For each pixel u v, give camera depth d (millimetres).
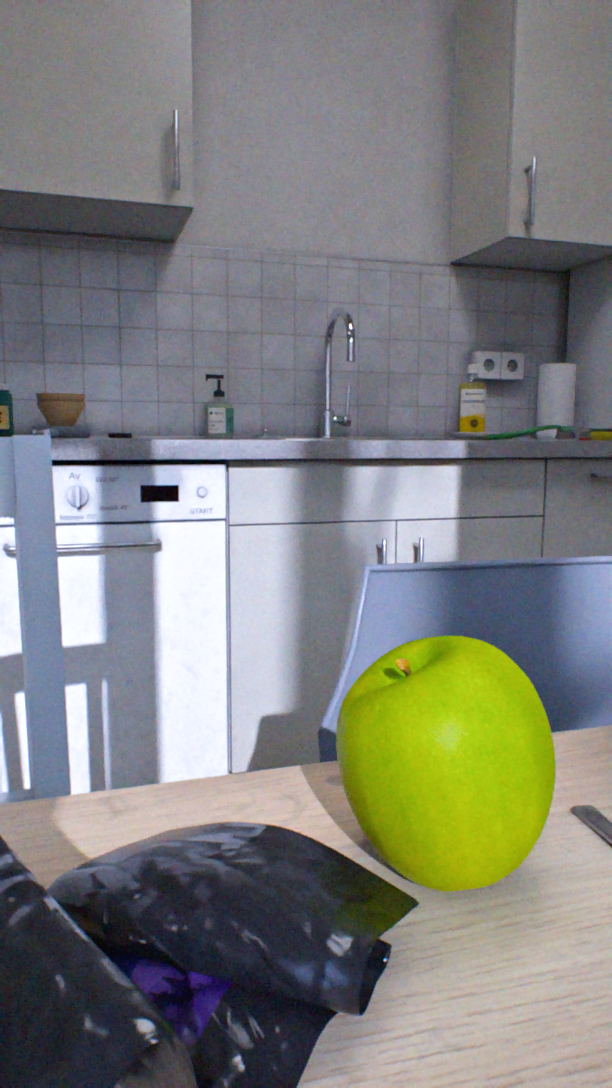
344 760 301
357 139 2210
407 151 2259
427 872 288
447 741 276
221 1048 222
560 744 450
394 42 2205
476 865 283
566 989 251
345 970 224
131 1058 160
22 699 1562
